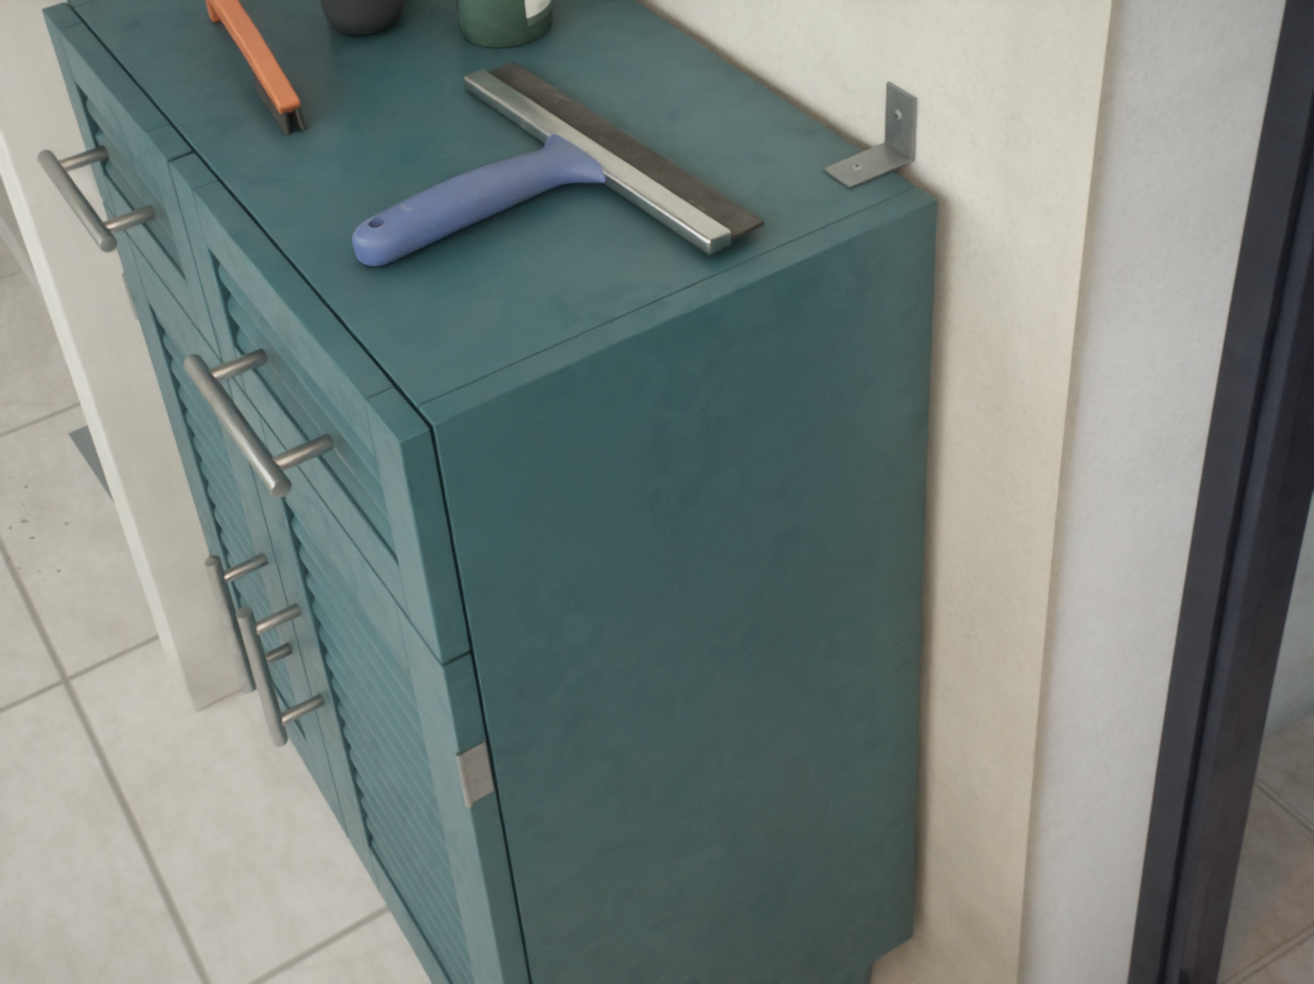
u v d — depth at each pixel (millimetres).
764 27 1073
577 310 909
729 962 1239
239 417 988
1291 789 1539
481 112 1079
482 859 1041
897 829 1267
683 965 1210
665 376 914
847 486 1040
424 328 911
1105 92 836
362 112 1094
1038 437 984
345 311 930
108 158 1293
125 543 1931
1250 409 996
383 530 958
